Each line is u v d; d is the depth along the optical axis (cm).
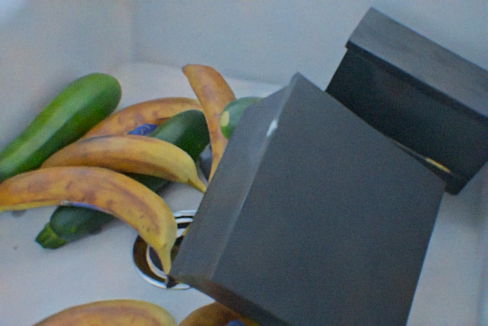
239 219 38.5
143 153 55.3
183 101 68.8
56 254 57.3
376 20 60.9
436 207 47.8
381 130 54.1
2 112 60.6
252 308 41.9
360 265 43.0
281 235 40.0
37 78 64.6
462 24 63.1
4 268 56.4
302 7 67.4
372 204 44.5
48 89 66.5
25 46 62.3
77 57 70.4
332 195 42.7
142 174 59.2
